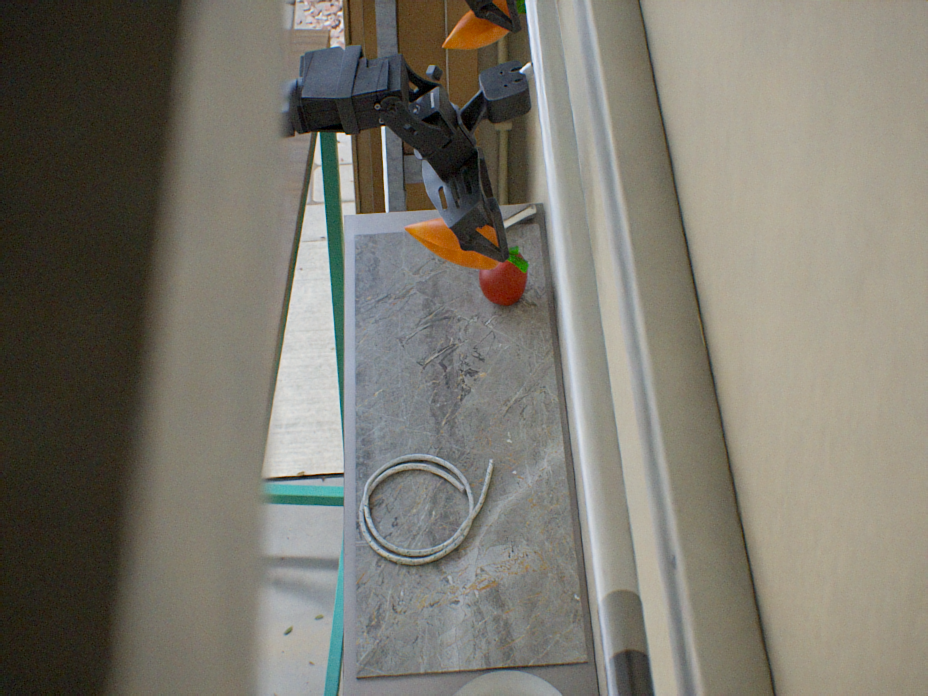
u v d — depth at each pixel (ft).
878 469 2.136
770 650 2.864
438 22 8.082
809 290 2.474
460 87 8.290
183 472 0.381
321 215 12.585
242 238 0.530
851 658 2.312
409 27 8.088
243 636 0.489
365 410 6.723
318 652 10.012
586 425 3.348
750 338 2.930
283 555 10.495
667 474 3.151
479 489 6.440
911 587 2.010
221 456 0.453
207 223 0.443
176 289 0.381
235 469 0.485
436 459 6.521
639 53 4.005
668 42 3.722
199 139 0.433
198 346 0.415
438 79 5.598
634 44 4.029
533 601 6.089
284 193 7.661
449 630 6.016
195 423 0.404
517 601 6.091
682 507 3.096
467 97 8.324
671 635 3.147
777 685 2.817
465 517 6.352
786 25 2.555
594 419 3.348
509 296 6.982
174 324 0.376
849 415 2.270
